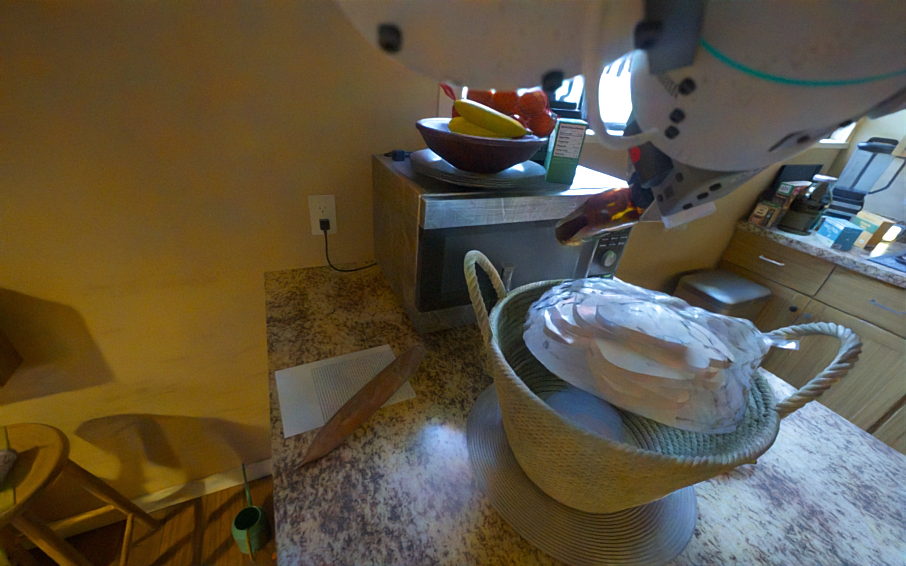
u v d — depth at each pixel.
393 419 0.643
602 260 0.965
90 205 0.807
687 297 1.842
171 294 0.972
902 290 1.466
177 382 1.111
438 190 0.730
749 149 0.152
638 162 0.241
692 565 0.484
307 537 0.473
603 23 0.080
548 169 0.856
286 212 0.984
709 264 2.057
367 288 1.014
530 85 0.121
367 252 1.145
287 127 0.883
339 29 0.825
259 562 1.214
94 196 0.802
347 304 0.938
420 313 0.804
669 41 0.099
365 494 0.527
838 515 0.562
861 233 1.710
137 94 0.746
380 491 0.532
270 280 1.006
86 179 0.782
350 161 0.983
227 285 1.020
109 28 0.684
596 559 0.477
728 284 1.820
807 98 0.116
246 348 1.146
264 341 1.159
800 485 0.601
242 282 1.033
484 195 0.735
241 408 1.258
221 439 1.292
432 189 0.733
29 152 0.726
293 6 0.773
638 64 0.167
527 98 0.745
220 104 0.808
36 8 0.637
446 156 0.763
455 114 0.814
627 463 0.373
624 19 0.091
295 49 0.812
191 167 0.846
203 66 0.764
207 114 0.808
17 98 0.682
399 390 0.702
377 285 1.032
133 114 0.759
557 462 0.445
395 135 0.995
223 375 1.163
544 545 0.486
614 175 1.405
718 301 1.707
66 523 1.070
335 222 1.047
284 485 0.528
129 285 0.921
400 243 0.855
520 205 0.760
